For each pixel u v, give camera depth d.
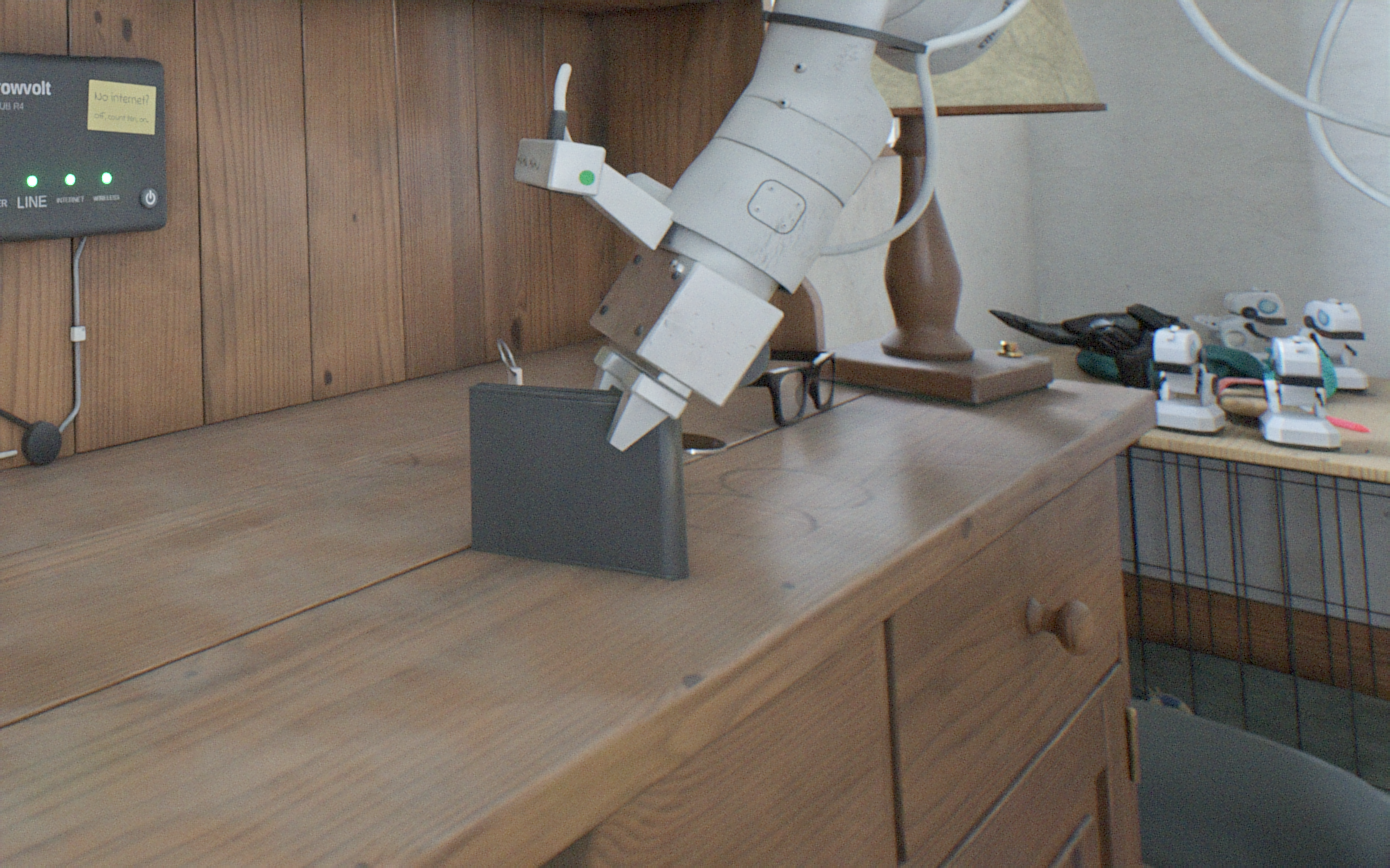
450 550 0.633
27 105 0.798
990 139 2.303
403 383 1.077
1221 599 2.204
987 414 0.912
